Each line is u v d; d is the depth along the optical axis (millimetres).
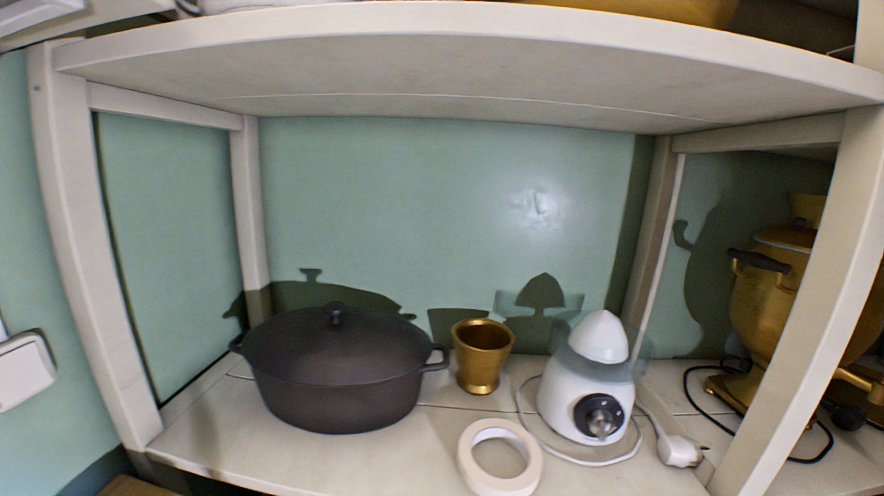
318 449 363
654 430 406
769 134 280
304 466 336
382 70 264
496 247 564
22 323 227
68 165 235
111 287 288
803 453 332
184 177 435
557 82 265
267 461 335
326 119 529
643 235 518
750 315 387
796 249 335
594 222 538
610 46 178
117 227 332
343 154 543
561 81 261
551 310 587
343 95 363
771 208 500
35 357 226
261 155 554
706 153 489
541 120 459
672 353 592
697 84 218
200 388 439
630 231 536
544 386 434
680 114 319
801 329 231
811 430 369
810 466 310
